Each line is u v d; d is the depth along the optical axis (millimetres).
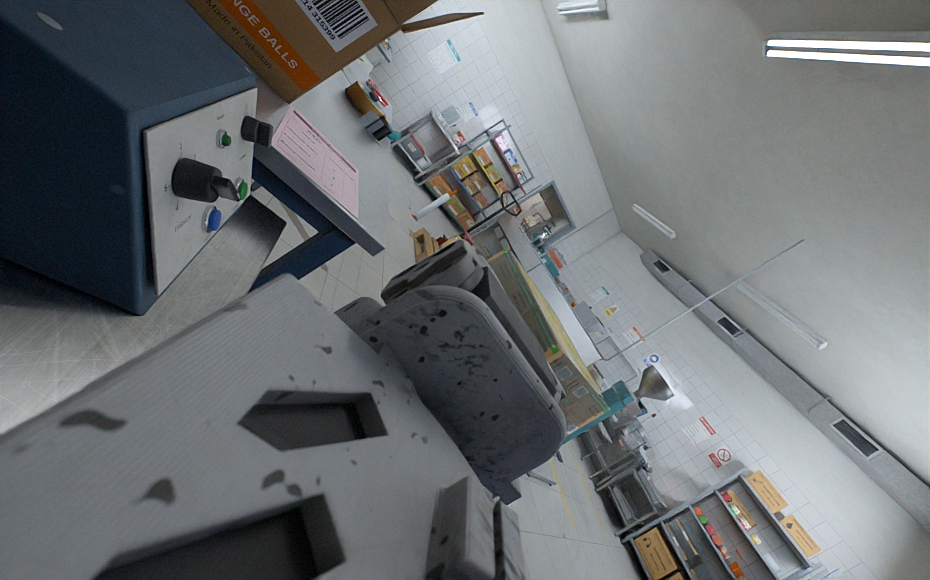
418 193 5082
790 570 3589
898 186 1996
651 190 5224
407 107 5108
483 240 5611
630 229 7450
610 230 8090
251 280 373
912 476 3331
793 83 2208
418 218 4077
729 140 3048
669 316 6164
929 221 1955
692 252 5187
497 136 5653
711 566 3862
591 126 5950
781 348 4414
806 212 2731
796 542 3458
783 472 4116
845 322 3061
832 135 2175
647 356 5840
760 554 3448
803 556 3315
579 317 3618
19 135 181
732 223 3766
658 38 3111
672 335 5899
